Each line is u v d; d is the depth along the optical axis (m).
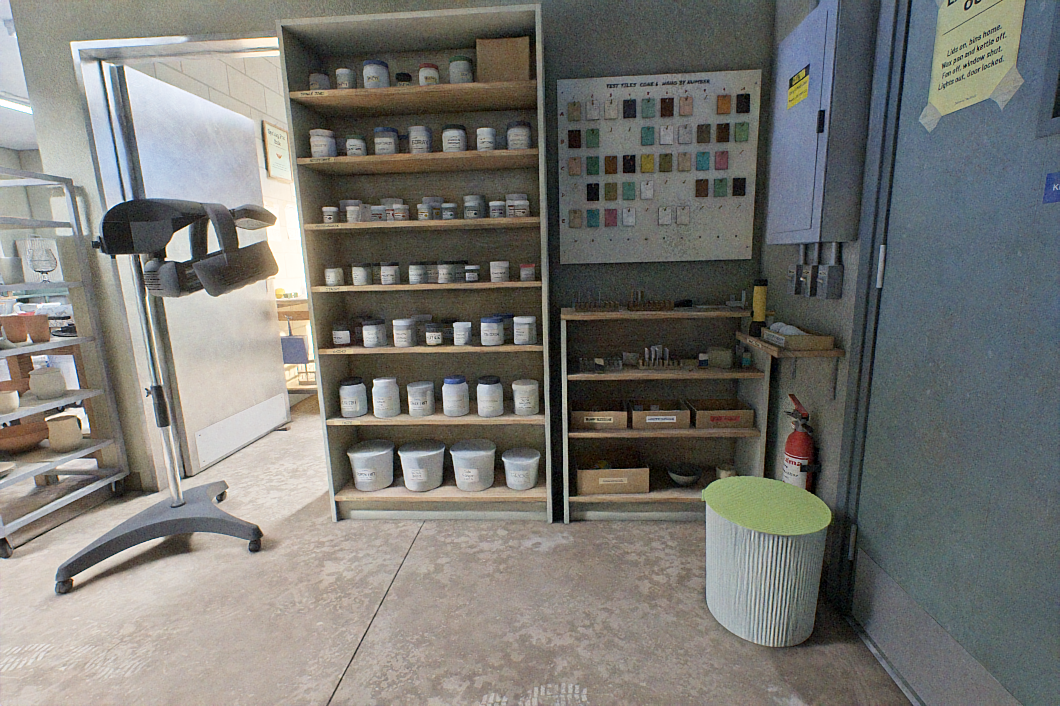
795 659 1.300
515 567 1.721
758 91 1.876
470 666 1.306
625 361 2.039
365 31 1.763
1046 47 0.826
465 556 1.794
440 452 2.067
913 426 1.156
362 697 1.222
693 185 1.954
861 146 1.311
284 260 3.712
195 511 1.882
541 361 2.151
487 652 1.351
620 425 1.946
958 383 1.022
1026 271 0.868
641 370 1.924
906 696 1.183
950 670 1.054
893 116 1.196
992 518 0.946
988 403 0.950
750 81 1.871
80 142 2.098
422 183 2.038
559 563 1.737
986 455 0.957
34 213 6.435
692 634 1.395
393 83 1.971
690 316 1.801
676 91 1.893
